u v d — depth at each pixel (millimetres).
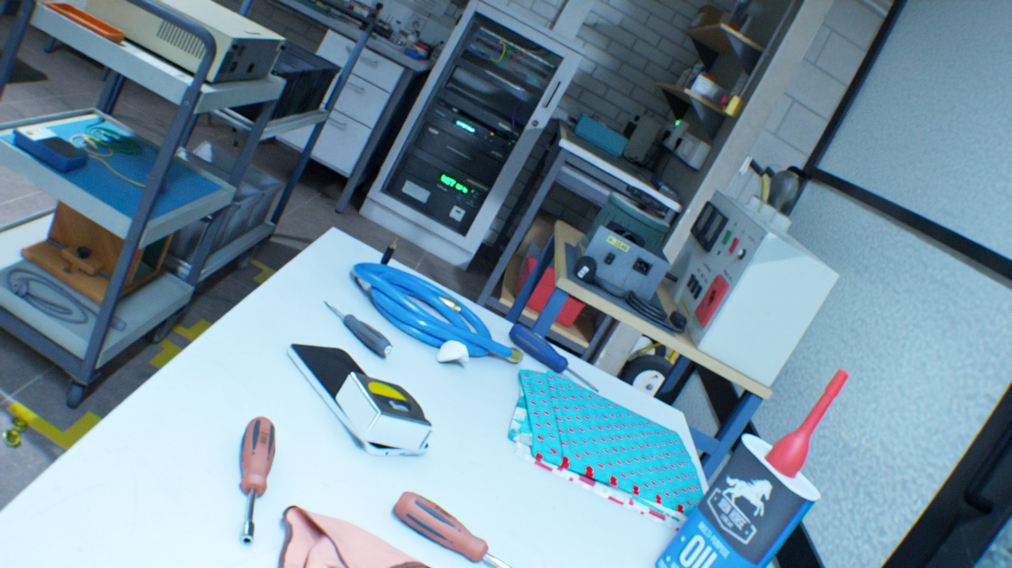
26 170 1530
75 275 1801
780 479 737
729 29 3335
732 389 1854
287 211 3657
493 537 737
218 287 2624
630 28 4372
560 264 1508
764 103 3217
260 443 635
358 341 975
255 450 627
